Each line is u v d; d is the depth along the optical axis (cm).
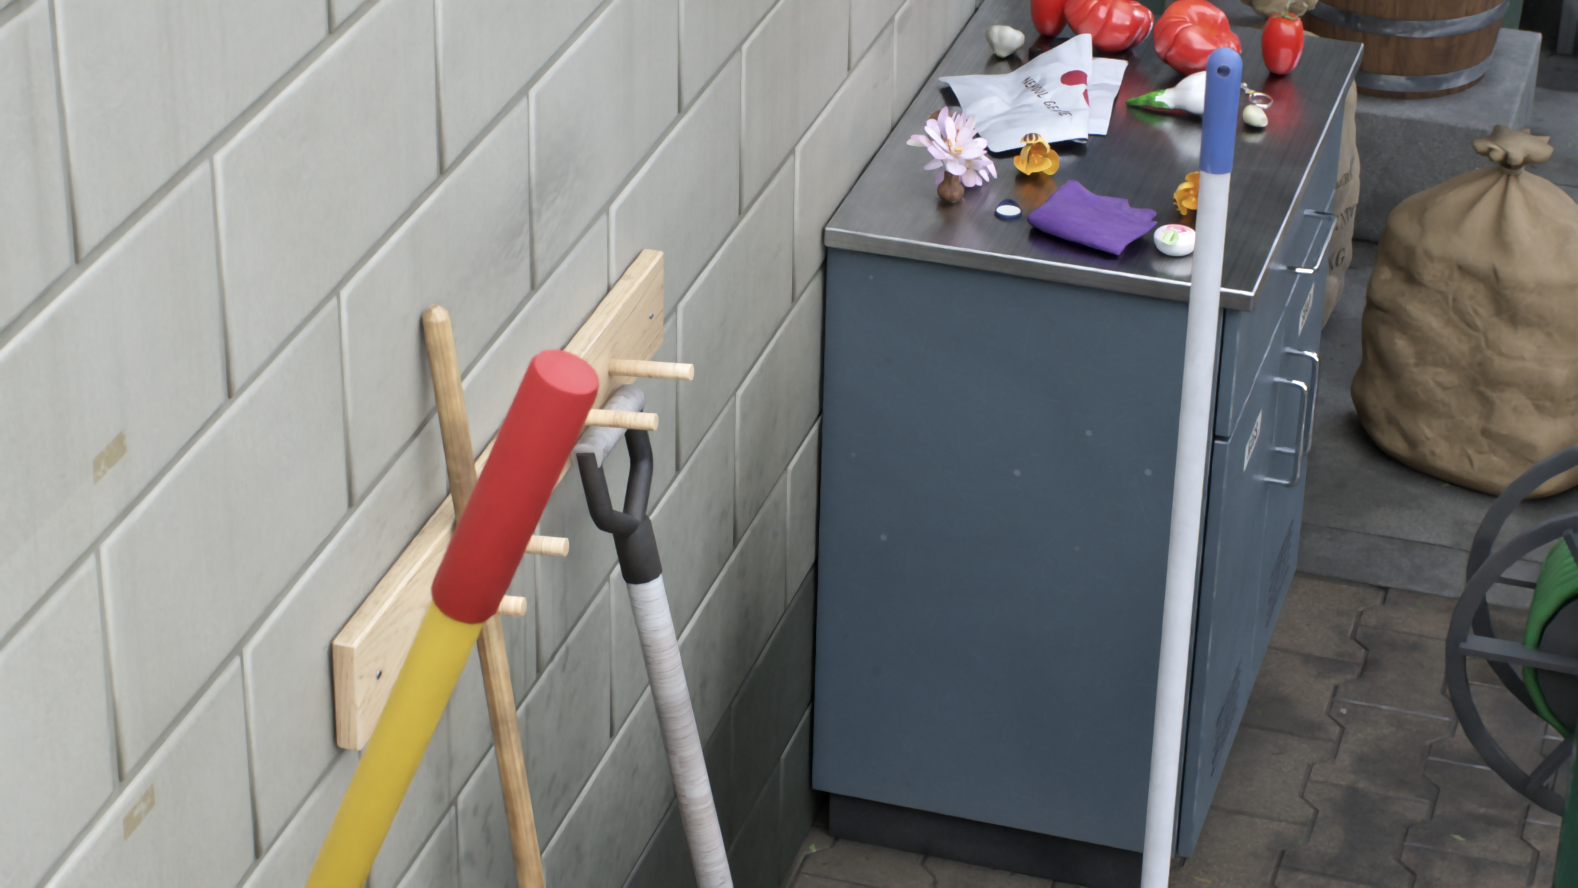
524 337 315.6
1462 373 521.8
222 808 266.4
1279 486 460.4
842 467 423.6
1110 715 428.7
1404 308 523.3
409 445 293.4
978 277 406.6
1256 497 439.3
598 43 322.1
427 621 175.1
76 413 232.3
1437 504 528.3
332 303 271.9
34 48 218.8
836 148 409.3
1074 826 437.6
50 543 231.7
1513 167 516.5
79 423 233.0
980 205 413.8
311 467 272.9
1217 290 283.7
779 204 390.0
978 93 437.9
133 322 238.3
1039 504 418.0
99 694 242.9
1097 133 431.5
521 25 301.6
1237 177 422.1
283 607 271.9
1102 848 440.4
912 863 447.2
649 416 321.6
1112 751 430.9
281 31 254.1
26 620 231.1
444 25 284.3
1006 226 409.1
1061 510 417.5
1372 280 528.8
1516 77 606.9
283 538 269.7
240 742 267.7
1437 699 482.7
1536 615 356.9
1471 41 594.5
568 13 312.7
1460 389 523.1
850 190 418.7
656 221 347.4
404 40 276.8
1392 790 463.7
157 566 248.5
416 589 292.0
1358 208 602.0
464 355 301.4
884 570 428.5
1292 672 487.7
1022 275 403.1
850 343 415.5
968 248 403.9
